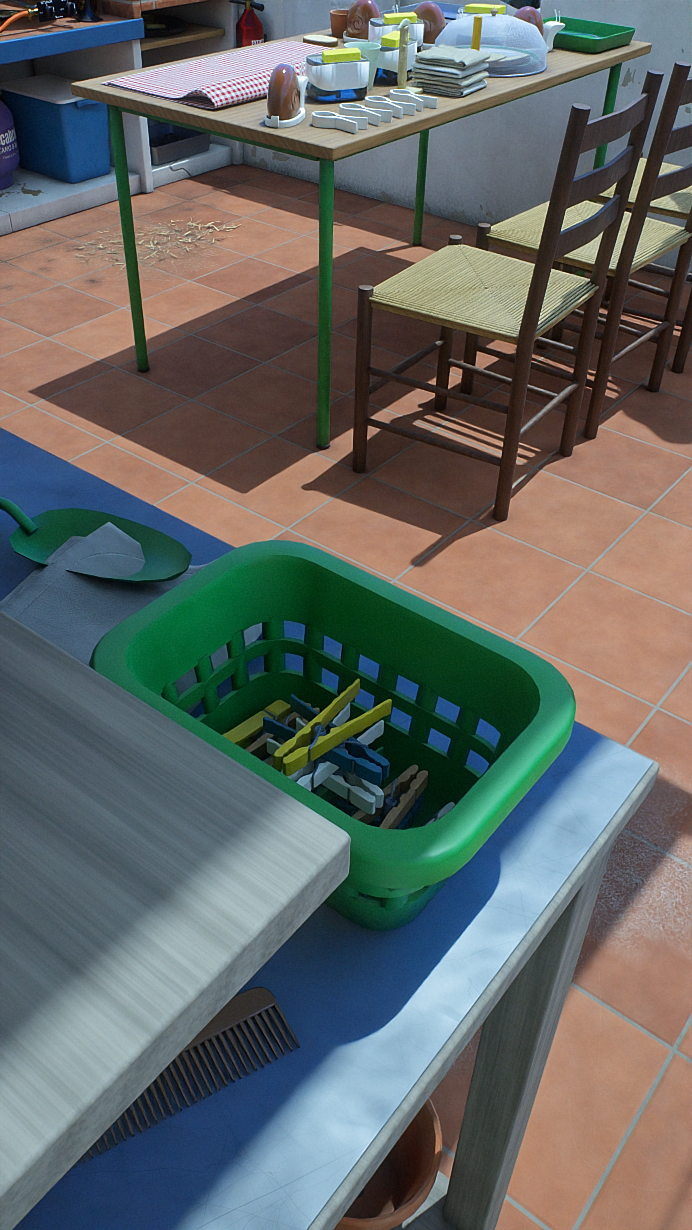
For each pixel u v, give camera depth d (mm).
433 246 3718
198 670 563
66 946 234
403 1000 484
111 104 2359
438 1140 929
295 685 611
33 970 229
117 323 3129
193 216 3908
